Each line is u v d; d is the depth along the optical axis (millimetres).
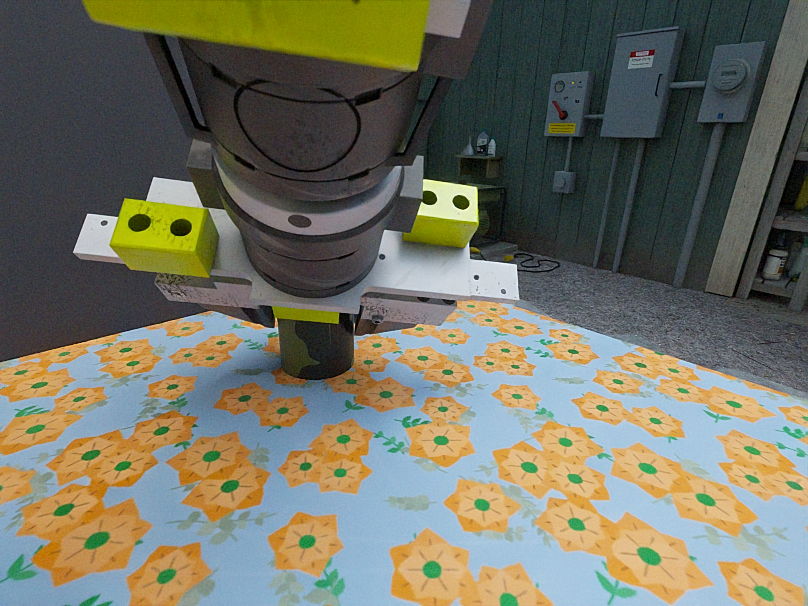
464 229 186
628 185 3213
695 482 196
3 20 240
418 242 197
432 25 72
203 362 287
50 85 260
